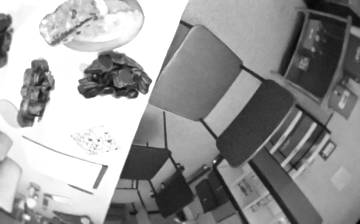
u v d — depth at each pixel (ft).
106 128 1.034
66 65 0.787
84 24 0.415
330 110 2.764
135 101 1.020
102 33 0.549
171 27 0.866
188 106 2.423
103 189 1.482
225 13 3.416
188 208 8.858
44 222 3.518
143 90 0.833
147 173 3.070
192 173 6.547
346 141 1.905
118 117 1.041
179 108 2.391
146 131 4.395
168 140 4.832
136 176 3.039
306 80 4.459
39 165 1.040
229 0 3.285
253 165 4.132
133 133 1.144
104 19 0.530
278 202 2.511
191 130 4.900
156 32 0.857
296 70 4.257
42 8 0.599
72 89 0.860
